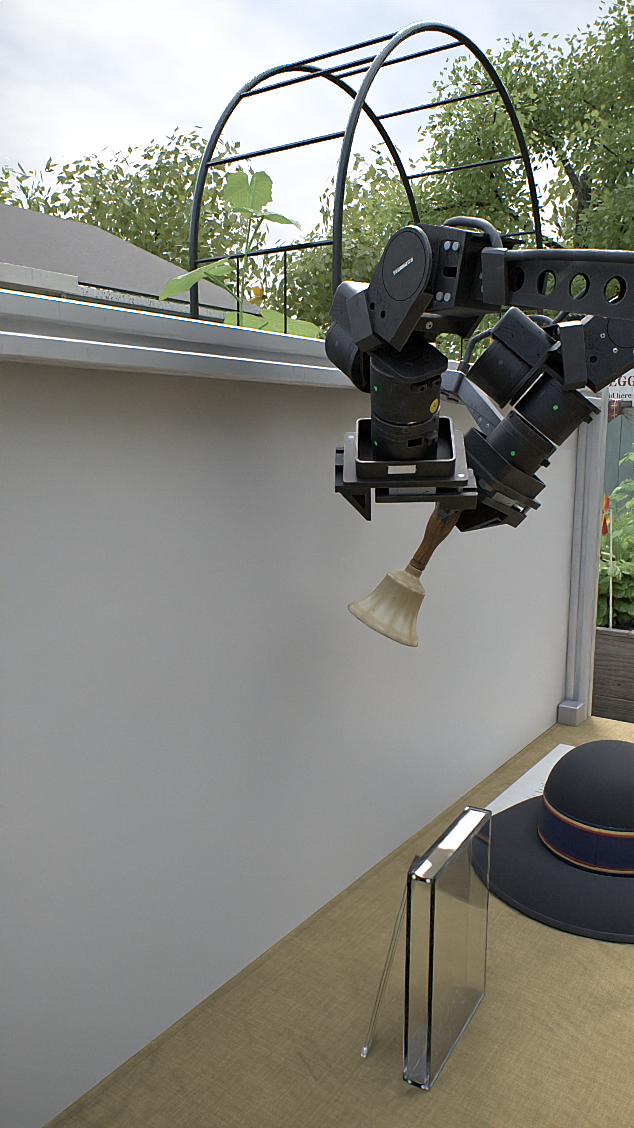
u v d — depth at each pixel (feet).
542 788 4.255
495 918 3.116
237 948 2.777
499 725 4.463
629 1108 2.242
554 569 4.938
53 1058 2.180
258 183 6.697
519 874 3.251
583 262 1.735
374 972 2.802
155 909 2.441
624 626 11.347
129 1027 2.398
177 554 2.382
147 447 2.252
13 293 1.735
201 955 2.629
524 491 2.705
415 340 2.258
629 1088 2.310
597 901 3.053
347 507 3.074
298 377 2.546
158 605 2.339
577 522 5.119
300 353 2.550
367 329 2.164
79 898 2.202
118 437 2.168
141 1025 2.437
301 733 2.966
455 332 2.231
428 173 9.610
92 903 2.241
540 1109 2.237
